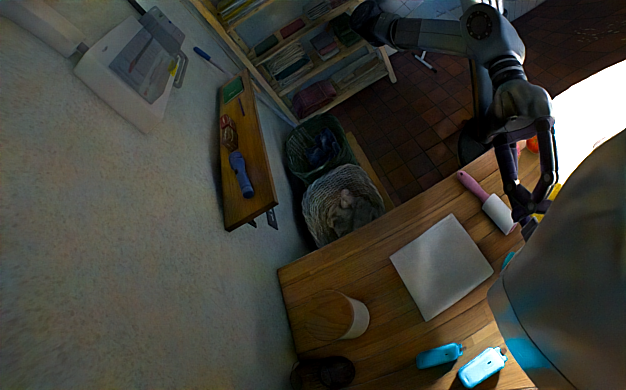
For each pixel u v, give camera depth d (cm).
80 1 50.9
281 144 172.8
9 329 20.0
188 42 114.9
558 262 8.1
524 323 14.7
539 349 14.1
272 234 94.1
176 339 37.2
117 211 41.2
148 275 40.5
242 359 47.3
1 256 21.4
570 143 51.2
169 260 47.1
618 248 5.6
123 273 35.7
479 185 61.1
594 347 9.1
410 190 171.1
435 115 190.6
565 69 141.5
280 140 175.9
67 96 38.2
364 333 59.4
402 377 48.0
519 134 27.2
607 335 8.0
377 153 199.9
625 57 128.3
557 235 7.6
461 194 65.7
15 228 23.1
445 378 42.3
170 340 35.9
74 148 36.6
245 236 77.5
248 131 88.0
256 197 69.5
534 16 180.6
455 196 66.2
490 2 68.7
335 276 71.8
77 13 48.1
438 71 211.1
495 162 64.1
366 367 53.8
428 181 167.6
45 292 22.6
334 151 142.8
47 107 33.0
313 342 64.0
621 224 5.2
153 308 37.2
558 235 7.5
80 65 40.4
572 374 12.3
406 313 57.4
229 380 40.2
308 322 54.3
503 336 23.0
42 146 30.0
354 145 157.6
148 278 40.1
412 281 59.6
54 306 22.6
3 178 24.3
